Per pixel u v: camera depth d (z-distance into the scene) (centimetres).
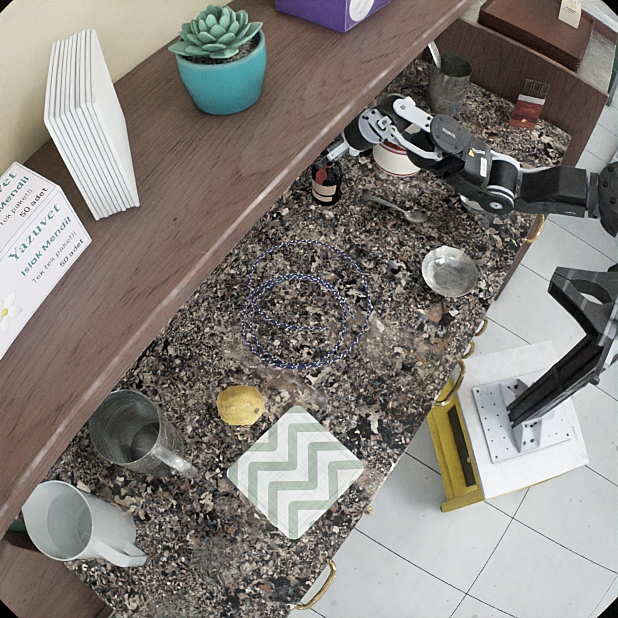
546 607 137.0
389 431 80.6
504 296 192.4
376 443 79.7
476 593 142.8
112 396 68.1
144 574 69.9
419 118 70.8
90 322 36.3
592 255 201.0
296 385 84.4
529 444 118.5
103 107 33.2
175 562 71.1
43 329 36.1
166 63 50.3
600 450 162.8
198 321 89.8
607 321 46.5
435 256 93.3
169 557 71.4
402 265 94.5
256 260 95.4
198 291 89.6
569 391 94.0
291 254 95.8
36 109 43.3
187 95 47.5
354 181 103.7
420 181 103.7
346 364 85.9
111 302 37.1
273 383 84.6
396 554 150.8
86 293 37.4
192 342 88.0
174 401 83.2
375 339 87.9
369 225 98.6
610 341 46.2
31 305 36.0
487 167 74.9
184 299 39.1
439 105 111.1
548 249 202.3
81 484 76.4
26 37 36.1
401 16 54.1
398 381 84.4
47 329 36.1
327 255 95.6
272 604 68.2
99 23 43.3
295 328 88.6
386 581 146.7
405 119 71.5
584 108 105.2
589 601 134.6
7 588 66.9
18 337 35.8
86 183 36.7
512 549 149.1
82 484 76.4
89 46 34.1
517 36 109.3
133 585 68.9
